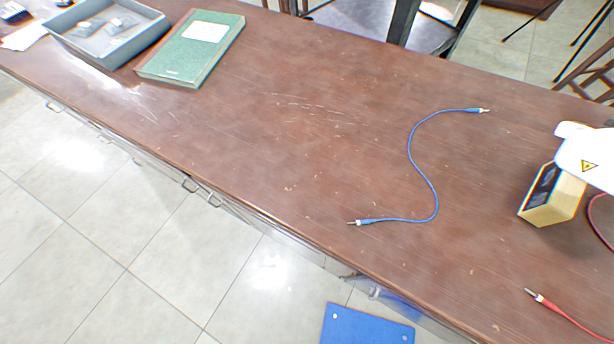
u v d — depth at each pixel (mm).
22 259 1352
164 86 650
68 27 786
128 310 1208
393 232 440
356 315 1144
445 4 2352
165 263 1308
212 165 525
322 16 1200
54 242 1390
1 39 782
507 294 385
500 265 406
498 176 483
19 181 1597
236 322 1163
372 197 473
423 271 407
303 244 629
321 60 672
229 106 605
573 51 1959
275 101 606
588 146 198
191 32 722
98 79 675
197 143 555
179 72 639
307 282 1233
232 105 606
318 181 495
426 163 504
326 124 564
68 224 1439
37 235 1415
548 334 359
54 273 1308
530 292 380
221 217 1418
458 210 454
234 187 497
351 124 561
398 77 628
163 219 1428
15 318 1213
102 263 1322
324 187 488
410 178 489
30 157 1688
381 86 615
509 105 568
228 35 707
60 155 1684
